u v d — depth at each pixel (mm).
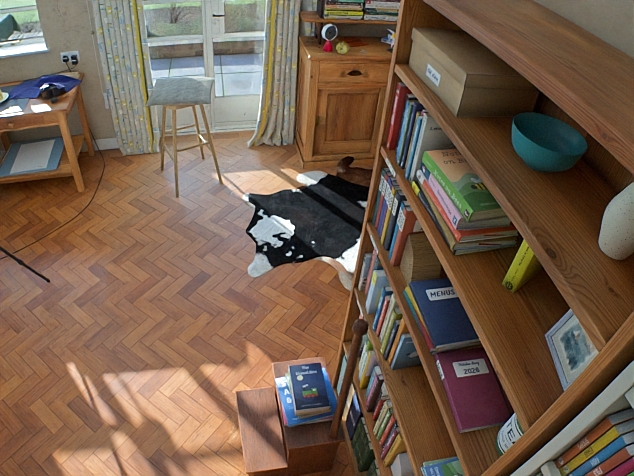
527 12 833
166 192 3424
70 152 3126
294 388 1734
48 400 2129
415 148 1117
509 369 780
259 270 2903
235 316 2635
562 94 546
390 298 1427
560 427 668
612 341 510
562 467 629
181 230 3130
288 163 3790
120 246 2980
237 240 3093
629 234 591
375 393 1618
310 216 3305
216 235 3116
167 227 3143
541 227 686
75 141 3541
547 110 958
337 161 3759
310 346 2519
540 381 762
